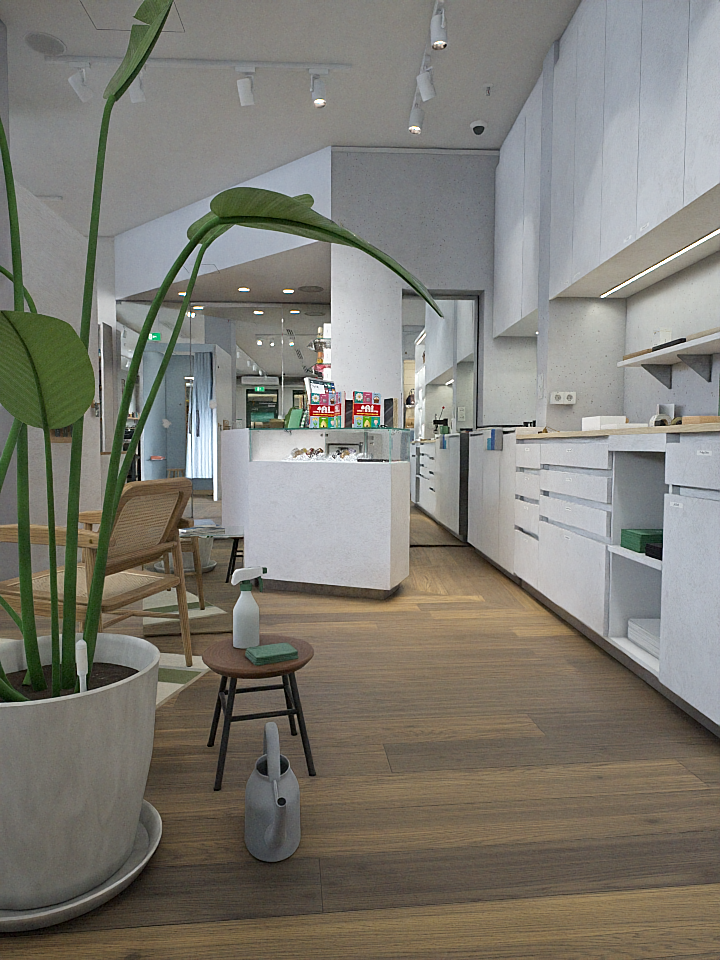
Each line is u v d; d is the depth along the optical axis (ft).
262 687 5.922
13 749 3.531
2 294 11.642
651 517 8.302
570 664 8.173
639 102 8.679
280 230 3.970
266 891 3.986
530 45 12.258
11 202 4.340
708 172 7.057
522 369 16.912
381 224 16.546
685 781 5.323
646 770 5.501
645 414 11.667
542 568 10.880
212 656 5.455
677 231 8.598
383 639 9.191
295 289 22.052
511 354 16.877
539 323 12.934
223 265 19.456
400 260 16.618
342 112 14.755
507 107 14.502
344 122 15.211
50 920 3.647
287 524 12.009
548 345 12.432
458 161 16.536
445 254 16.657
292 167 17.325
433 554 16.436
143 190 19.335
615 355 12.497
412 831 4.614
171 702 6.905
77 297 15.005
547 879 4.109
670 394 10.795
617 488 8.262
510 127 15.410
